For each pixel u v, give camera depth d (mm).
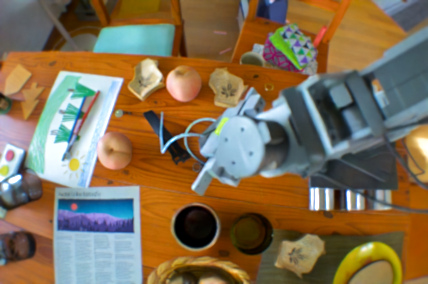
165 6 1641
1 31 1099
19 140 562
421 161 1246
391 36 1550
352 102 213
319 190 470
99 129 564
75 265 466
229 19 1585
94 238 486
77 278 457
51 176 530
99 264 468
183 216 488
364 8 1638
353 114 220
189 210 492
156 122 561
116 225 495
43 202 511
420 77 178
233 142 241
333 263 456
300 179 518
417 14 1641
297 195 507
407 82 188
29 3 1257
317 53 938
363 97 204
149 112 570
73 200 512
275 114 259
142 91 581
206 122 563
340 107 222
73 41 1432
